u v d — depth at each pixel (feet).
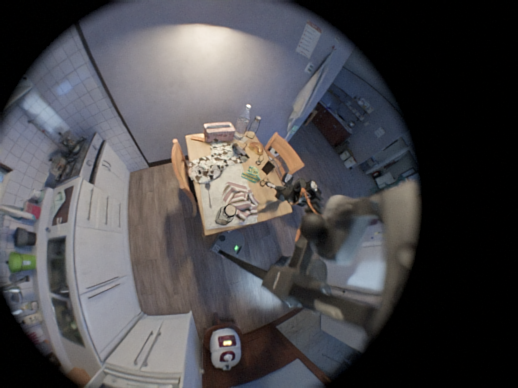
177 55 1.471
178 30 0.916
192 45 1.291
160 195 4.895
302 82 1.976
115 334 1.526
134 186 5.013
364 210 0.219
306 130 7.636
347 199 0.333
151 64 1.528
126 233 4.151
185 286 3.727
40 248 1.211
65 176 2.000
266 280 0.837
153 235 4.326
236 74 2.079
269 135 4.648
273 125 4.037
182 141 4.359
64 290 1.298
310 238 0.424
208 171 2.400
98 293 1.694
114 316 1.858
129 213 4.577
